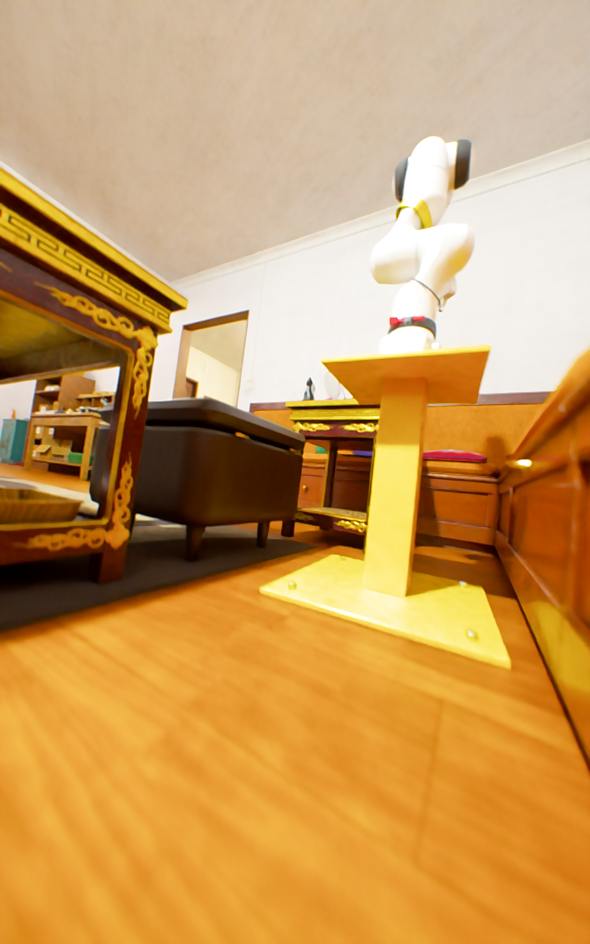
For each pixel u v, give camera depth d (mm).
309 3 1611
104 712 294
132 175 2683
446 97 1923
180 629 463
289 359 3151
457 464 1560
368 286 2806
